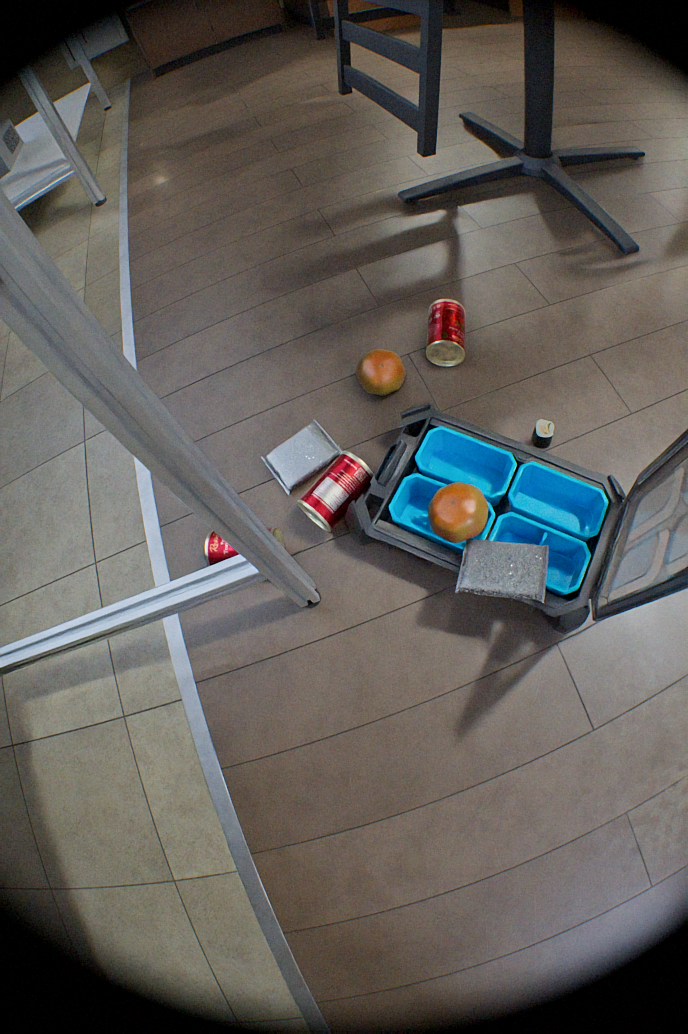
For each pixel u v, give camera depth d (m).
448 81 1.577
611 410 0.868
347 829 0.664
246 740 0.747
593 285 0.998
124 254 1.360
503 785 0.654
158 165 1.621
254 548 0.583
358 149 1.386
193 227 1.342
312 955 0.575
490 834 0.625
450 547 0.779
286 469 0.912
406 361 0.988
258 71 1.979
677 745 0.617
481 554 0.707
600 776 0.628
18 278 0.208
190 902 0.636
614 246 1.042
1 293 0.210
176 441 0.377
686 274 0.976
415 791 0.674
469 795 0.657
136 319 1.203
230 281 1.189
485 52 1.724
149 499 0.961
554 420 0.880
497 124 1.361
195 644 0.827
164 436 0.359
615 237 1.007
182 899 0.639
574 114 1.357
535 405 0.899
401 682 0.748
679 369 0.877
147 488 0.973
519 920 0.553
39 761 0.774
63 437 1.083
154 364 1.116
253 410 1.003
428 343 0.930
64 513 0.992
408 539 0.771
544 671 0.714
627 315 0.951
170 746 0.759
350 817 0.672
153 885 0.654
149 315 1.198
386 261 1.121
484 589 0.668
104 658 0.843
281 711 0.759
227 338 1.103
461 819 0.644
